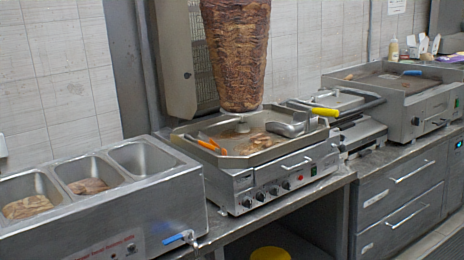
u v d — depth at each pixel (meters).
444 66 2.611
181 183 1.250
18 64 1.517
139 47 1.779
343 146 1.637
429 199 2.239
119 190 1.157
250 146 1.594
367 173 1.813
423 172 2.125
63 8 1.566
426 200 2.220
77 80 1.658
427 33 3.162
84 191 1.298
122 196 1.140
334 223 1.967
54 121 1.640
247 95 1.630
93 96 1.712
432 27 2.995
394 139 2.084
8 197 1.284
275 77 2.308
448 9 3.007
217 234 1.376
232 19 1.493
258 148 1.537
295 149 1.554
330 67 2.570
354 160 1.947
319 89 2.370
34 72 1.557
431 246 2.337
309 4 2.338
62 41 1.590
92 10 1.631
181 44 1.640
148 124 1.890
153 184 1.191
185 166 1.282
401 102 2.001
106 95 1.744
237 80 1.598
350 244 1.915
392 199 1.994
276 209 1.502
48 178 1.264
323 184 1.659
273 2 2.176
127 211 1.160
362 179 1.788
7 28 1.470
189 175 1.262
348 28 2.589
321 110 1.567
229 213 1.496
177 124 1.875
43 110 1.608
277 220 2.336
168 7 1.629
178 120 1.983
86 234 1.101
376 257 2.029
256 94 1.653
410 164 2.023
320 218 2.039
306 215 2.120
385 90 2.057
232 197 1.429
